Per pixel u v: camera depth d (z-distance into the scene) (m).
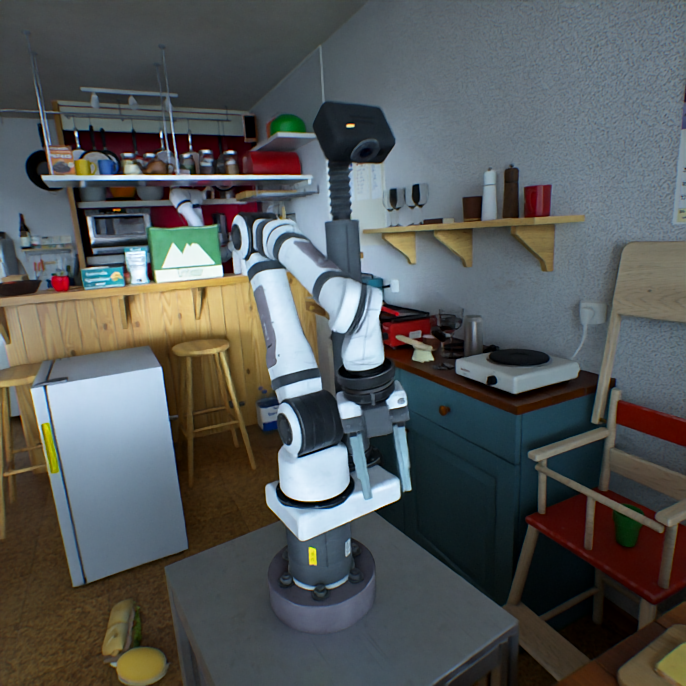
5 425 2.468
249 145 4.324
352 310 0.514
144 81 3.319
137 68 3.067
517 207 1.593
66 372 1.911
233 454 3.034
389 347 2.027
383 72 2.329
